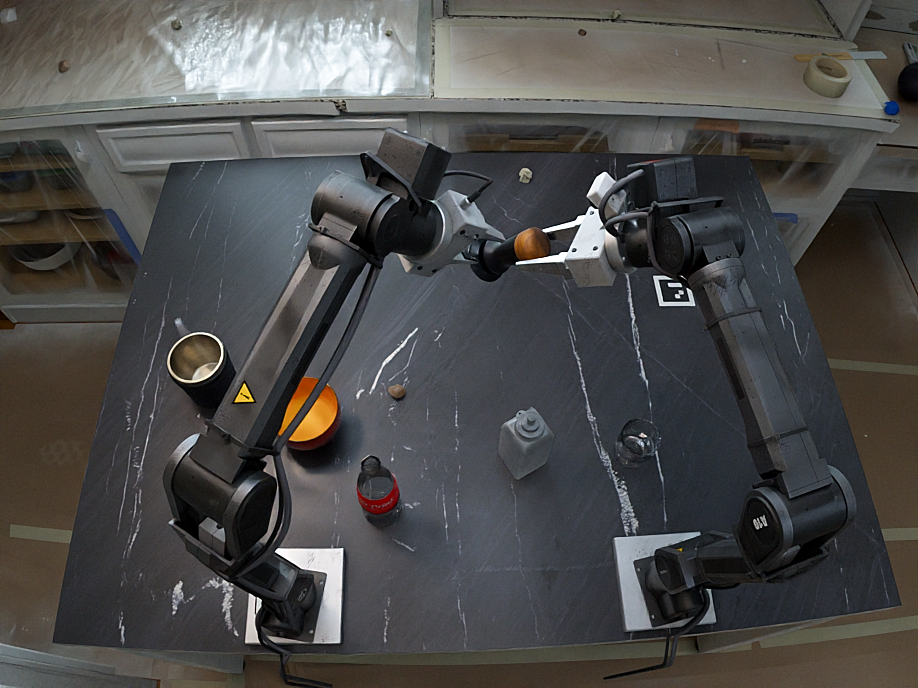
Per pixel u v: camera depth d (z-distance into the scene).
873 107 1.411
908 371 2.082
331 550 0.922
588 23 1.527
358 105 1.360
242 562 0.612
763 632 1.251
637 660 1.603
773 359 0.570
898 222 2.375
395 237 0.586
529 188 1.332
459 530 0.959
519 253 0.795
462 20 1.515
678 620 0.874
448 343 1.130
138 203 1.628
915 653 1.594
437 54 1.438
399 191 0.600
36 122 1.335
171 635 0.860
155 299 1.163
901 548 1.759
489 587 0.915
